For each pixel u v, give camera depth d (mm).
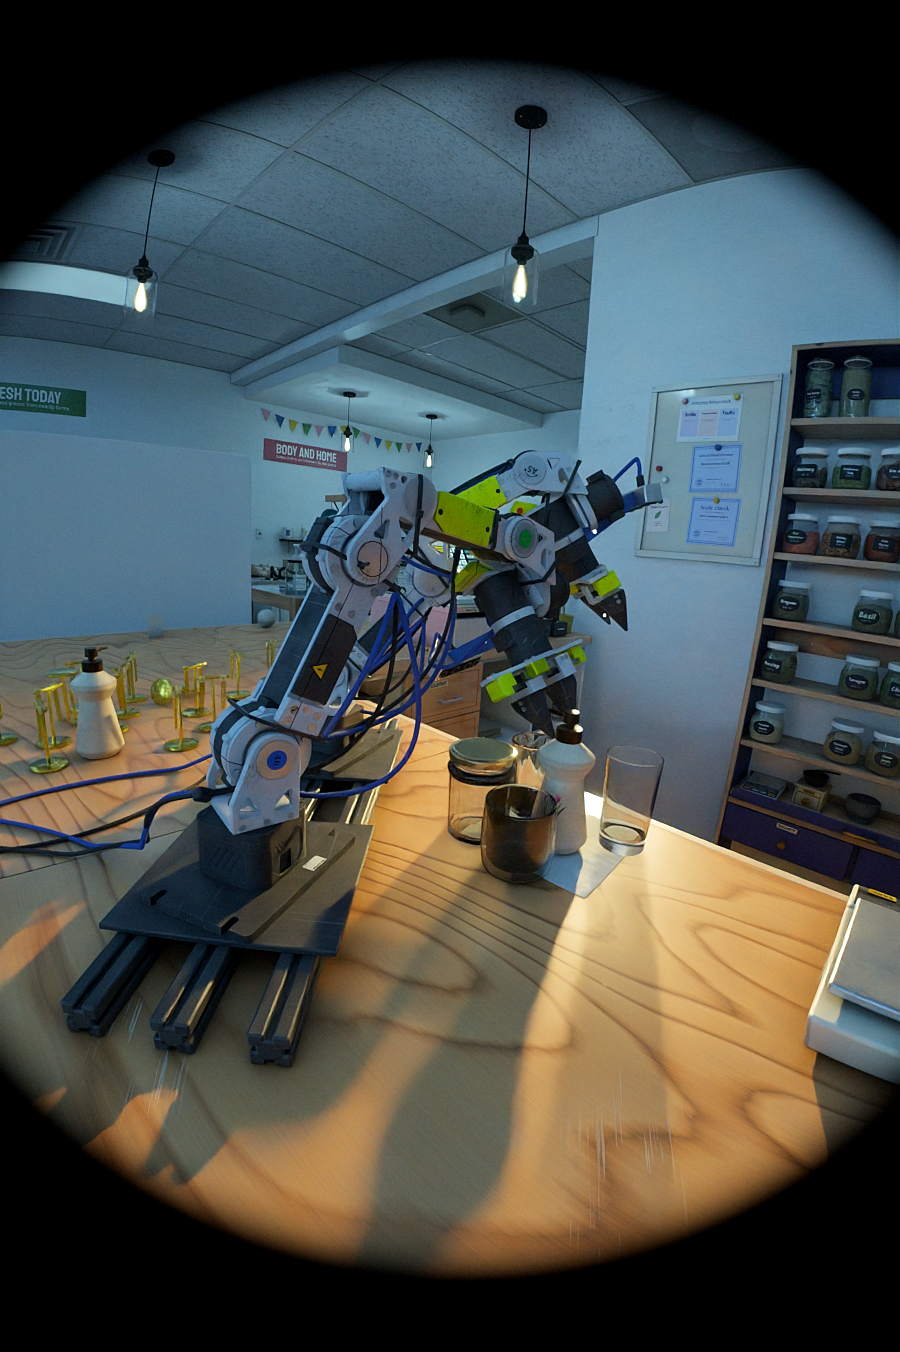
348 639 490
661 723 2480
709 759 2335
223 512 2108
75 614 1798
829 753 1796
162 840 605
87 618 1830
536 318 3519
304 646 479
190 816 665
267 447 5801
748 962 470
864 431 1661
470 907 537
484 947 481
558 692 654
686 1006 418
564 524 722
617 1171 283
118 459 1791
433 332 3899
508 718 2363
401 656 1712
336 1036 374
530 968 458
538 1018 404
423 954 467
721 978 450
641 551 2431
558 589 674
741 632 2181
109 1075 312
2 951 399
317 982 421
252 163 2027
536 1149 298
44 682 1164
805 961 469
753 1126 307
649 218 2184
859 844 1725
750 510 2085
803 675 2026
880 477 1591
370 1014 397
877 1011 341
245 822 454
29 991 366
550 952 479
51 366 4189
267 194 2291
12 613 1652
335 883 502
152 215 2386
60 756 795
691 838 698
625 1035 389
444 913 525
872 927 428
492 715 2430
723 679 2255
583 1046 379
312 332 4162
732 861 645
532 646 620
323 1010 397
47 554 1695
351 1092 330
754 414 2019
